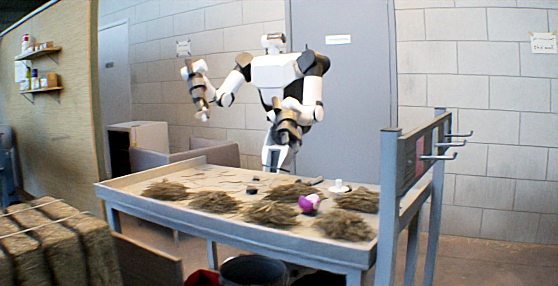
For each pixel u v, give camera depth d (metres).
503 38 2.479
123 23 4.816
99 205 2.927
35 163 3.688
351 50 3.182
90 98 2.800
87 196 3.029
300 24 3.405
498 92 2.565
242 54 2.230
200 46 4.087
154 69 4.551
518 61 2.441
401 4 2.882
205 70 1.905
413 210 1.240
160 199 1.495
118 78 5.007
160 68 4.487
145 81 4.675
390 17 2.938
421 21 2.817
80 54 2.813
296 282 1.499
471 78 2.669
